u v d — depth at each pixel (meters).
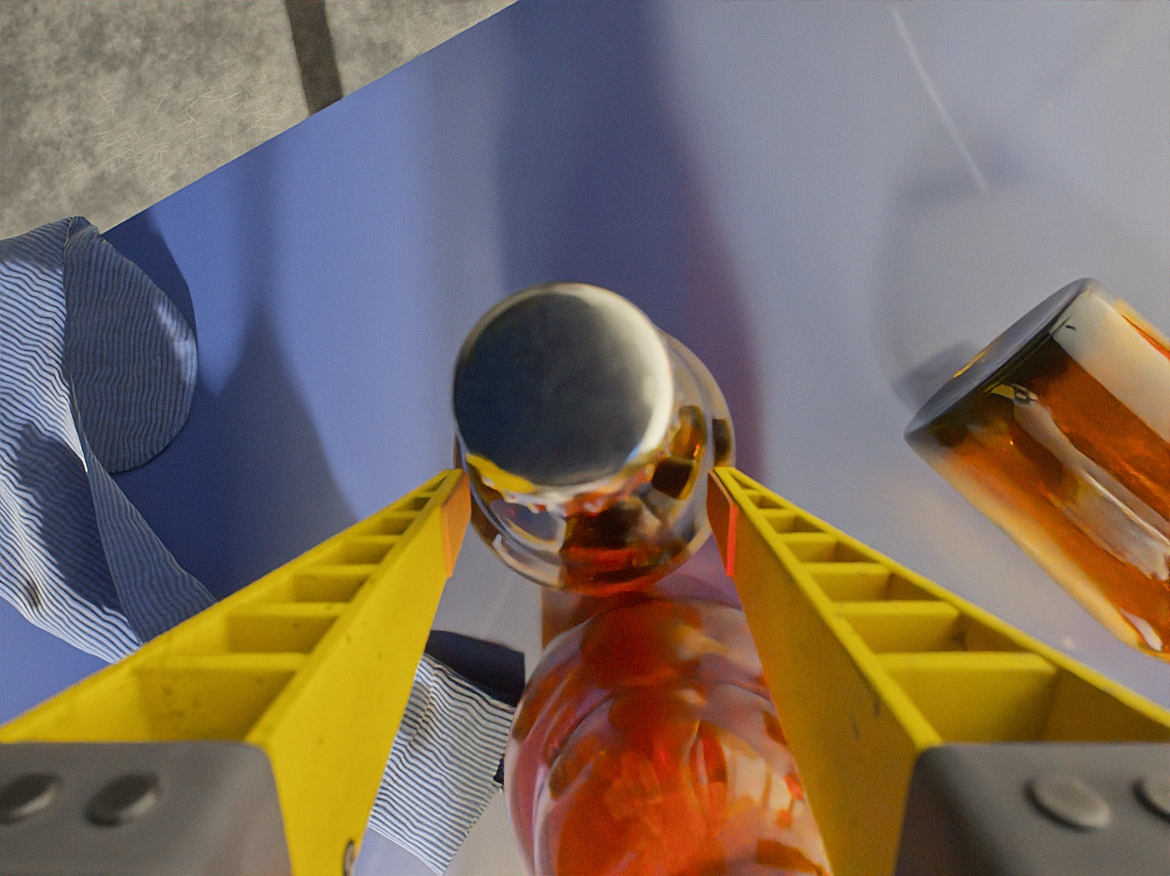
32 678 0.280
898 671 0.065
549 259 0.282
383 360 0.283
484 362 0.090
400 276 0.286
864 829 0.063
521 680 0.266
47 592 0.271
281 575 0.087
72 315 0.291
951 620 0.076
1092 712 0.061
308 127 0.295
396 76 0.295
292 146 0.295
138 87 1.262
